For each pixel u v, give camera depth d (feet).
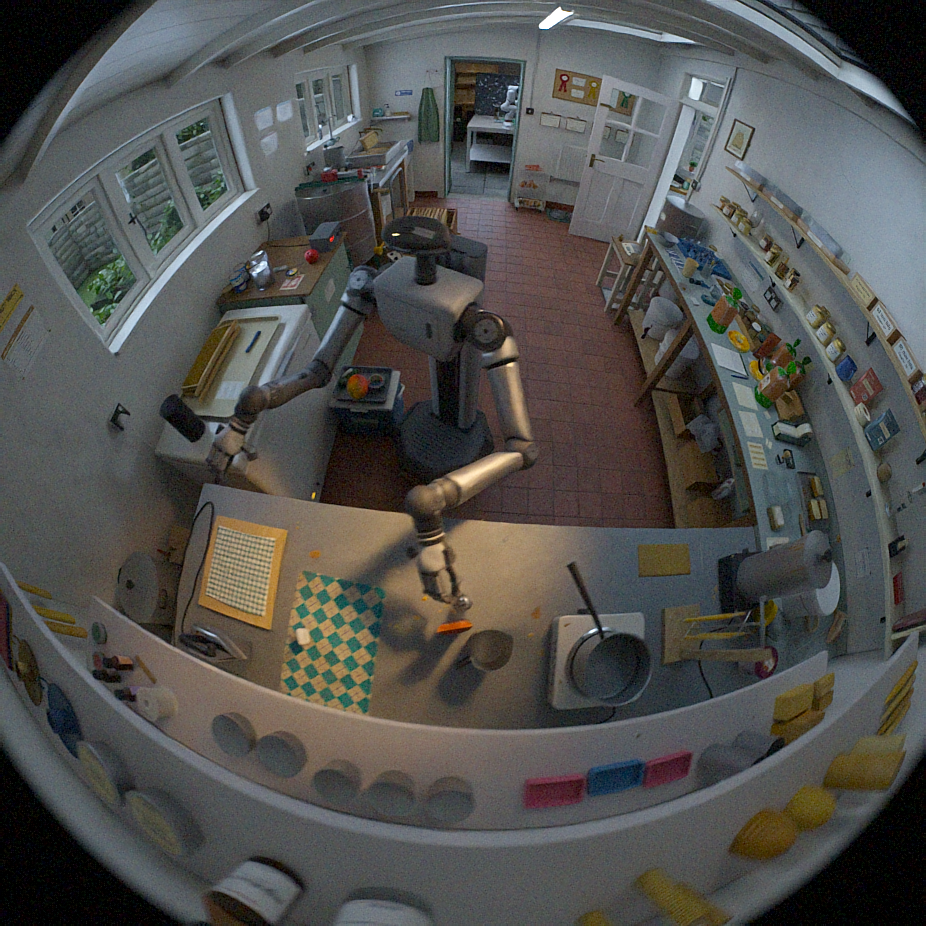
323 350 3.460
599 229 10.536
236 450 2.443
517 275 9.470
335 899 0.258
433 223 2.356
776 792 0.340
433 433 5.948
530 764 1.209
